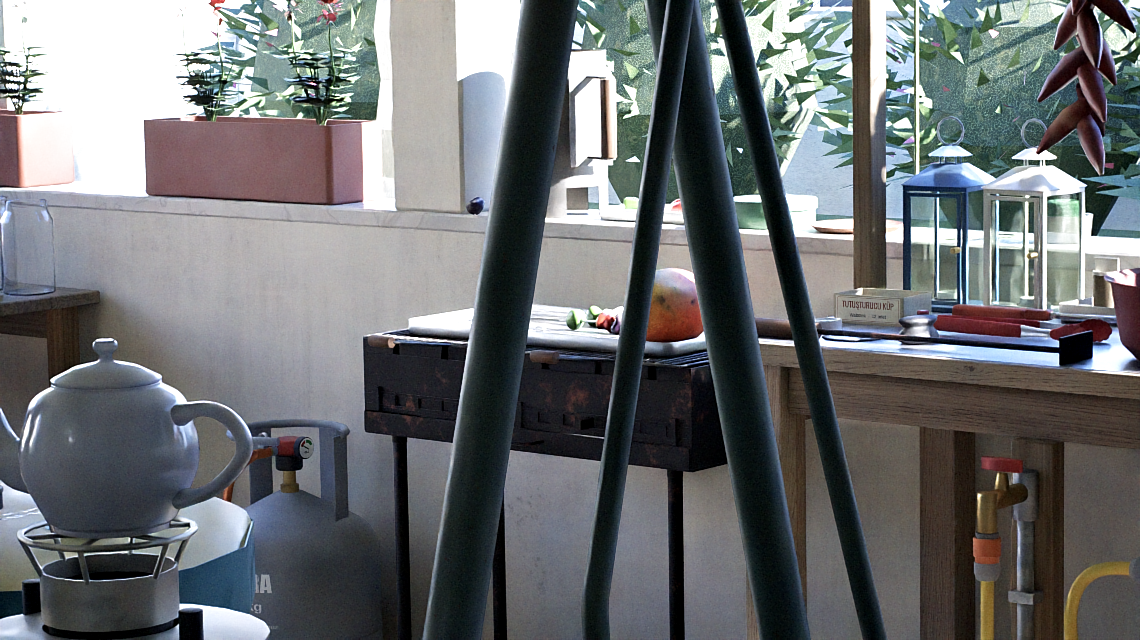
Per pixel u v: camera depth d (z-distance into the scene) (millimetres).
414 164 4948
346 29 15267
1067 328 3736
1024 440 3639
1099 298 4020
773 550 2166
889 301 3971
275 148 5174
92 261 5491
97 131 17272
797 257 2043
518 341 1917
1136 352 3576
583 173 4789
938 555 4248
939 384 3728
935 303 4115
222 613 2011
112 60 17327
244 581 2597
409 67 4932
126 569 2010
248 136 5214
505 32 4944
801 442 3912
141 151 17551
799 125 14399
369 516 5102
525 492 4867
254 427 5016
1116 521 4165
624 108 14070
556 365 4329
